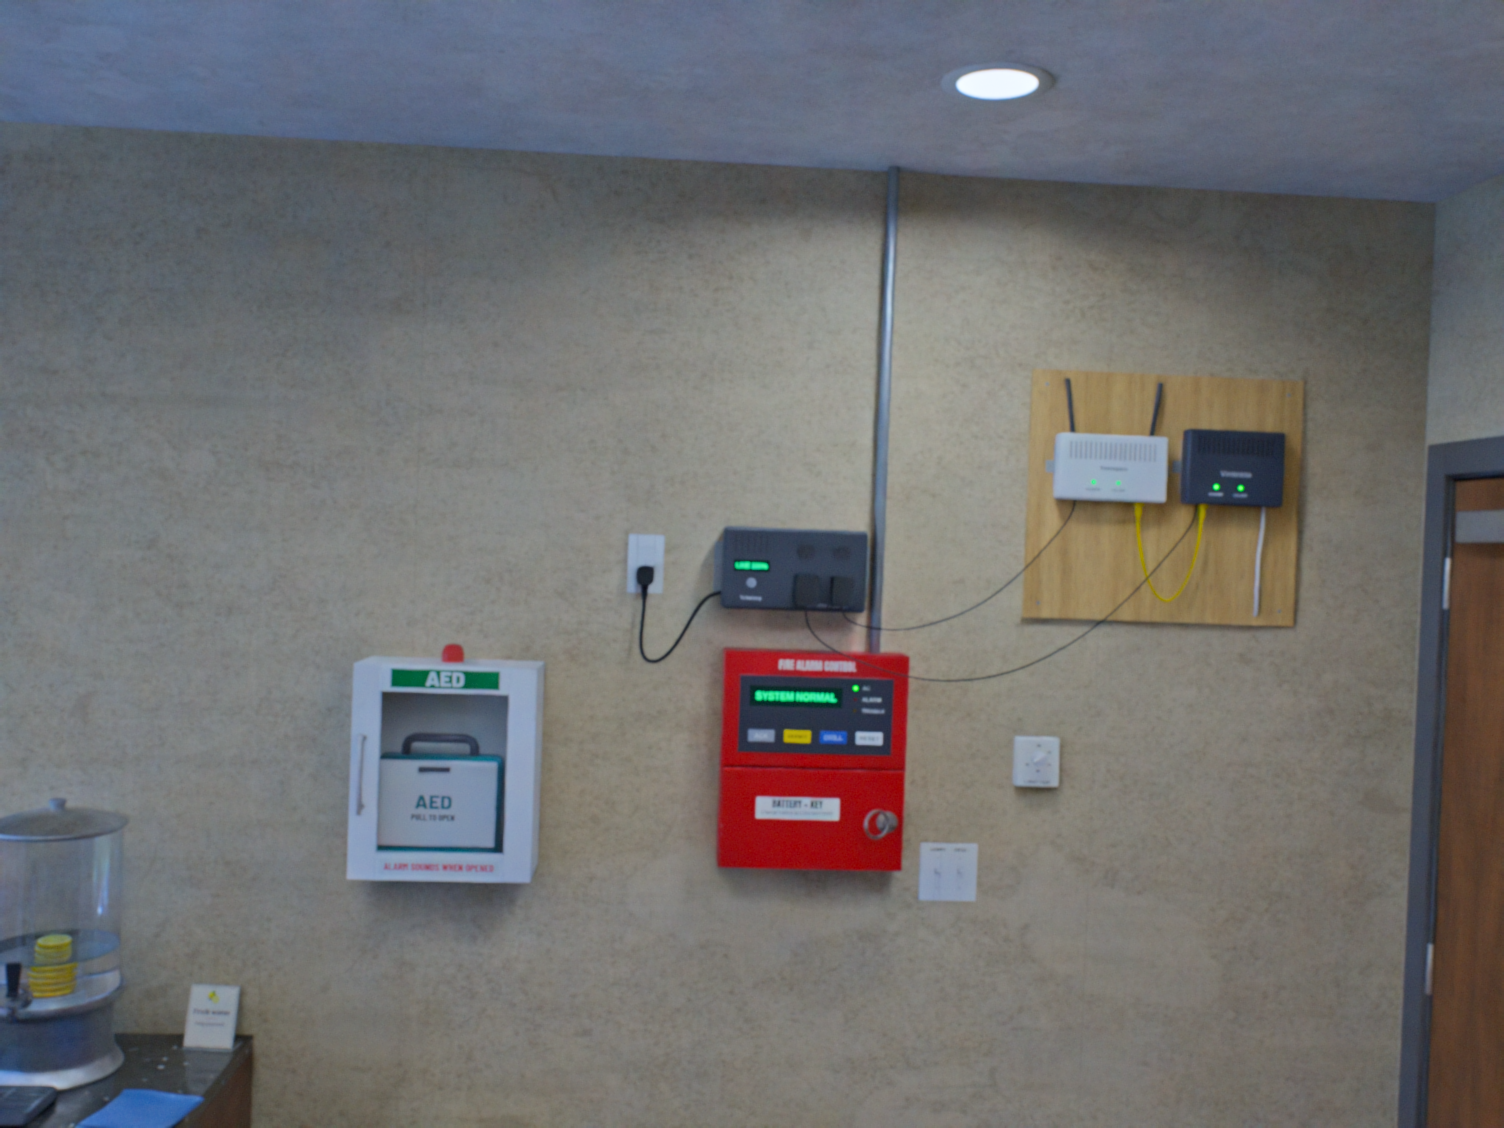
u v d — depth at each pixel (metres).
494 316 2.616
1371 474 2.741
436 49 2.087
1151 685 2.718
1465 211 2.638
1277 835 2.742
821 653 2.586
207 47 2.116
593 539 2.637
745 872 2.670
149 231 2.569
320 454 2.598
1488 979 2.485
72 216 2.559
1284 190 2.695
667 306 2.638
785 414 2.658
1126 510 2.696
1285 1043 2.752
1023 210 2.683
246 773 2.600
